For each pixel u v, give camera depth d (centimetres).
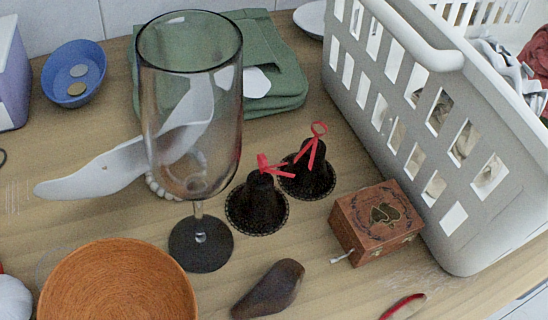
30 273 31.9
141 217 36.9
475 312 34.0
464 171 28.8
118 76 48.1
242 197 36.7
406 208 35.9
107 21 50.8
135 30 47.9
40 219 35.3
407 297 34.6
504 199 25.3
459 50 24.4
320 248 36.9
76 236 34.9
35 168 38.7
